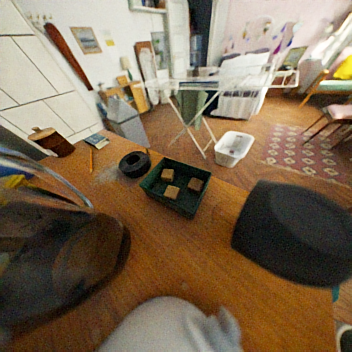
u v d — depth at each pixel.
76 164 0.356
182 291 0.137
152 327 0.079
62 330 0.129
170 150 1.817
